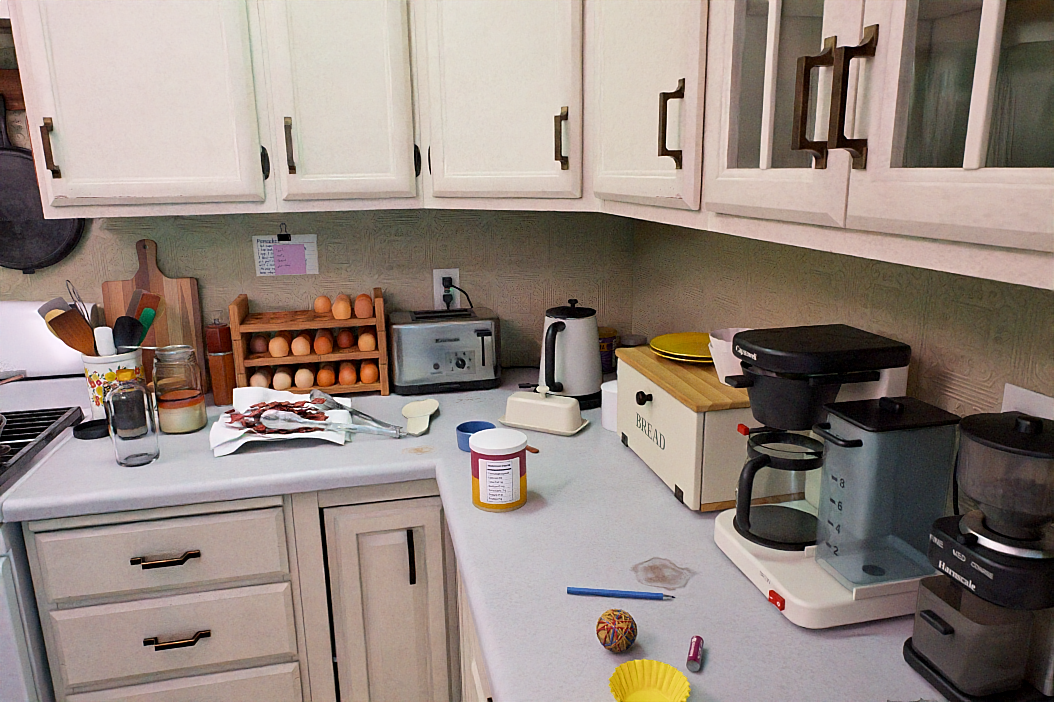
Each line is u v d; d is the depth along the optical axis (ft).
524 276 6.656
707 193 2.993
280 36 4.825
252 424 5.140
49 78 4.603
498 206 4.996
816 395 3.080
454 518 3.906
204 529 4.487
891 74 1.950
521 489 3.976
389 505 4.795
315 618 4.828
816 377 3.015
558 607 3.083
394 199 5.288
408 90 5.090
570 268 6.732
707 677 2.647
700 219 3.227
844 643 2.821
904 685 2.590
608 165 4.217
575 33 4.377
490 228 6.489
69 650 4.481
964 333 3.104
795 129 2.198
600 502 4.037
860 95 2.053
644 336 6.239
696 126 3.118
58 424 5.150
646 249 6.516
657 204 3.568
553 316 5.551
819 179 2.261
